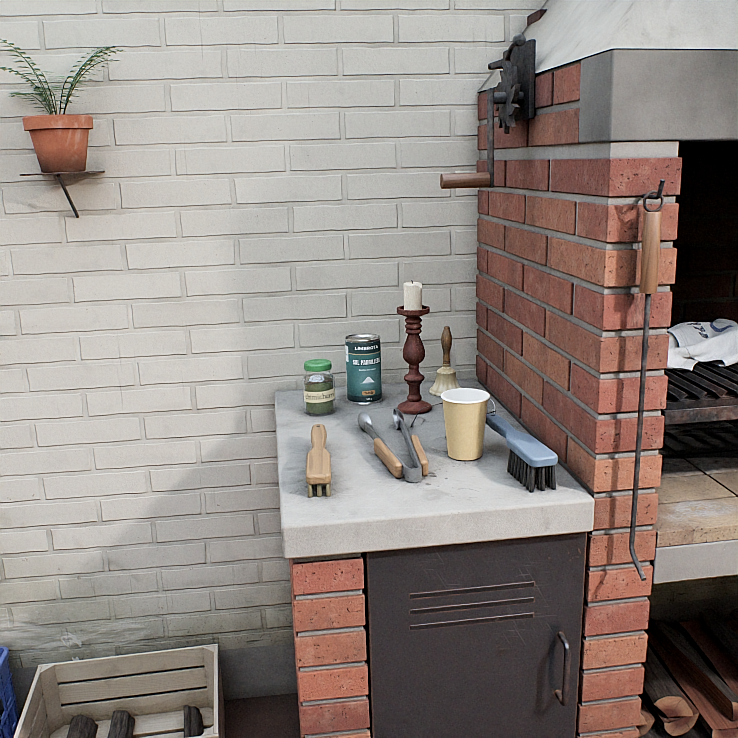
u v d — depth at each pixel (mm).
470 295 1954
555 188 1378
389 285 1920
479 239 1895
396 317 1943
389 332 1950
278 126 1792
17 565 1976
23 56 1684
